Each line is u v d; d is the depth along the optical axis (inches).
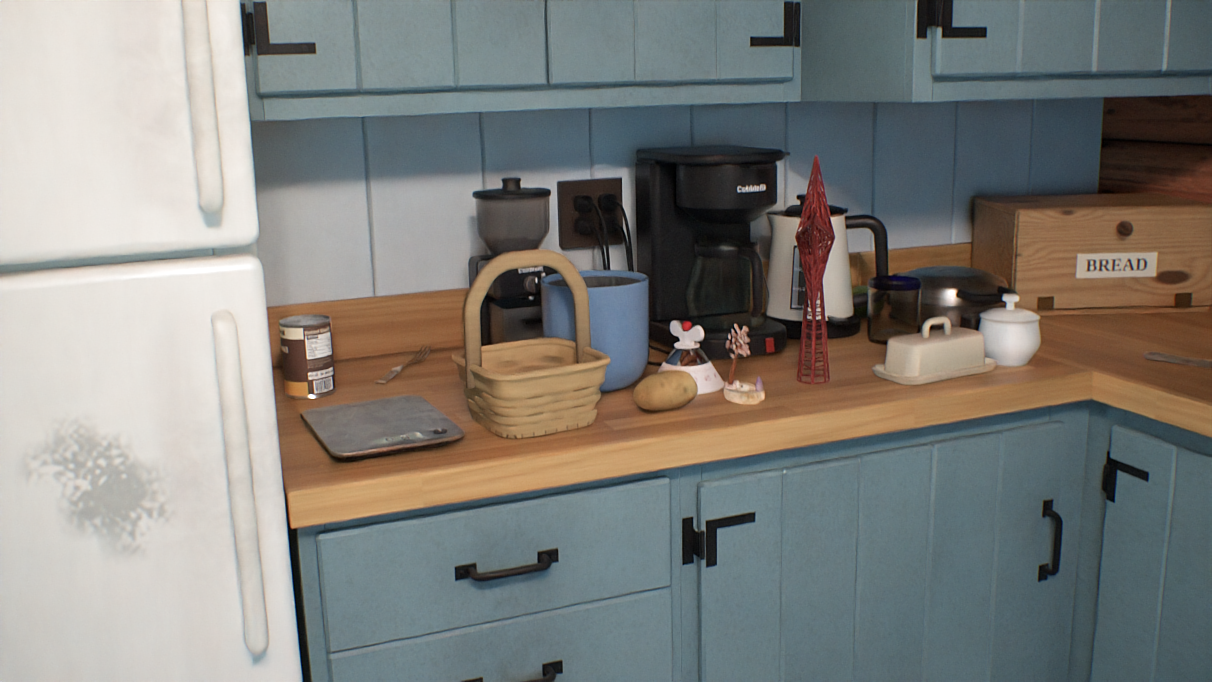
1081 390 66.64
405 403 61.38
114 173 41.89
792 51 68.94
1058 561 68.28
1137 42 64.42
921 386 64.58
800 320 76.85
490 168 76.75
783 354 72.98
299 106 59.69
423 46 60.66
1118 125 94.85
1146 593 65.83
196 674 46.78
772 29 68.15
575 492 56.83
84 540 44.06
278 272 72.88
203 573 46.07
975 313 75.33
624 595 59.02
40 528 43.35
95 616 44.78
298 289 73.56
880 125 87.59
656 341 76.25
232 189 43.58
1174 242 80.79
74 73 40.72
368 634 53.88
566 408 57.54
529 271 69.64
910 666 67.15
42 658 44.32
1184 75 67.35
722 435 57.94
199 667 46.77
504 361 61.99
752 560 61.32
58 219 41.48
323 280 74.05
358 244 74.44
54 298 41.96
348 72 59.48
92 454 43.55
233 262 44.29
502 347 61.88
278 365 73.19
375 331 75.13
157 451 44.45
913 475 64.33
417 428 56.81
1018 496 67.69
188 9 39.90
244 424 43.63
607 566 58.03
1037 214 80.40
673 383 60.28
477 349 57.55
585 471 55.42
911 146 89.04
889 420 61.73
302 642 56.55
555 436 57.27
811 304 63.03
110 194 41.98
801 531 62.16
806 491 61.76
